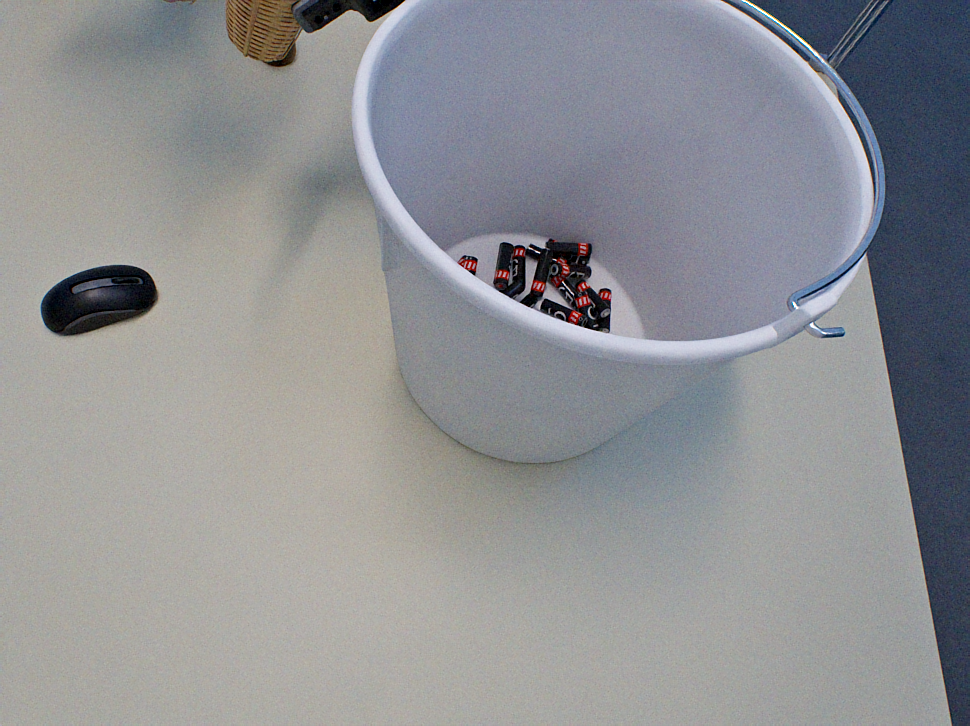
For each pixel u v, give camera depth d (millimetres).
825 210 364
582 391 333
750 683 470
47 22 688
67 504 459
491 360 332
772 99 404
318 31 747
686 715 454
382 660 442
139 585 441
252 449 499
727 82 426
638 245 574
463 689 440
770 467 560
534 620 469
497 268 585
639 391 334
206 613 439
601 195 565
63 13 698
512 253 593
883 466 577
